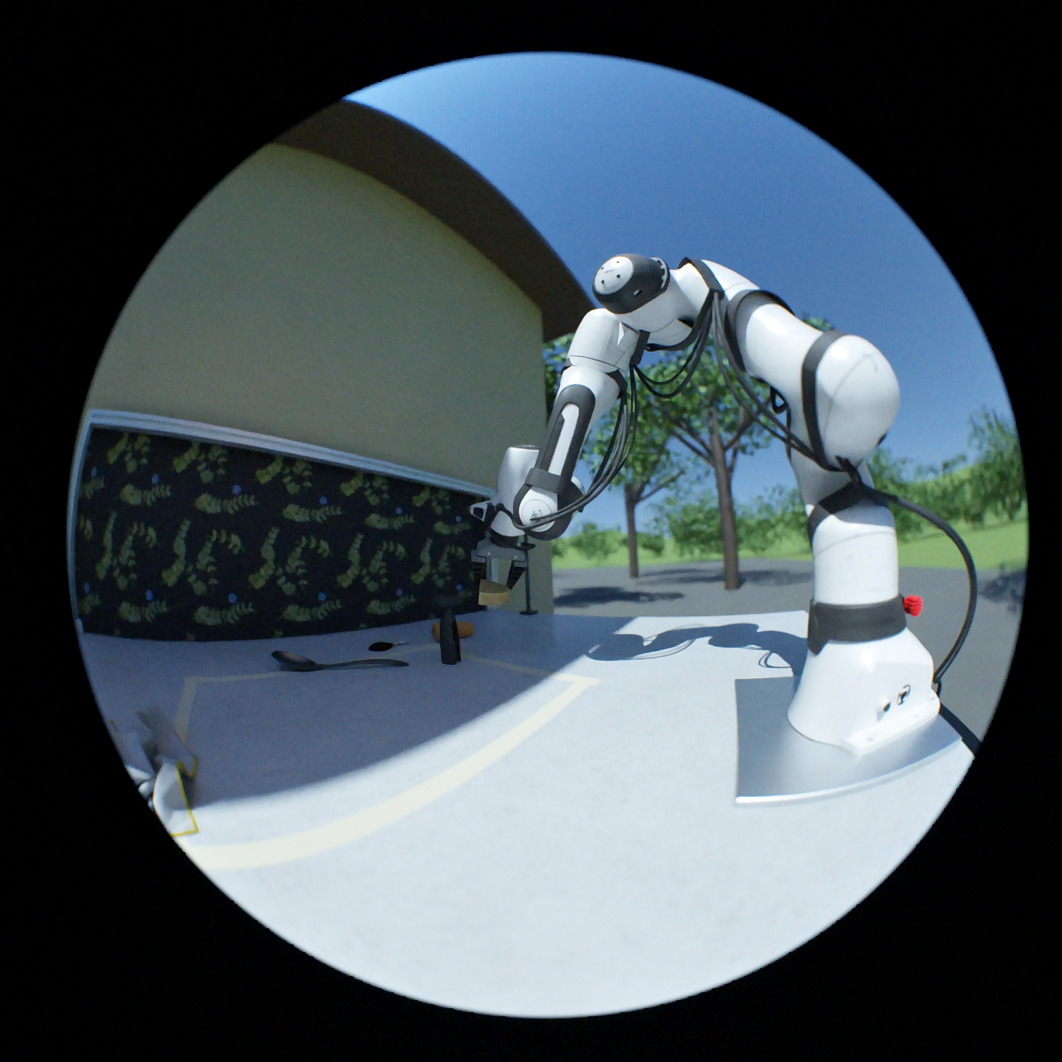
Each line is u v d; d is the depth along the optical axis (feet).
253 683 0.944
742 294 0.684
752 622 2.302
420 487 3.575
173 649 0.759
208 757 0.278
